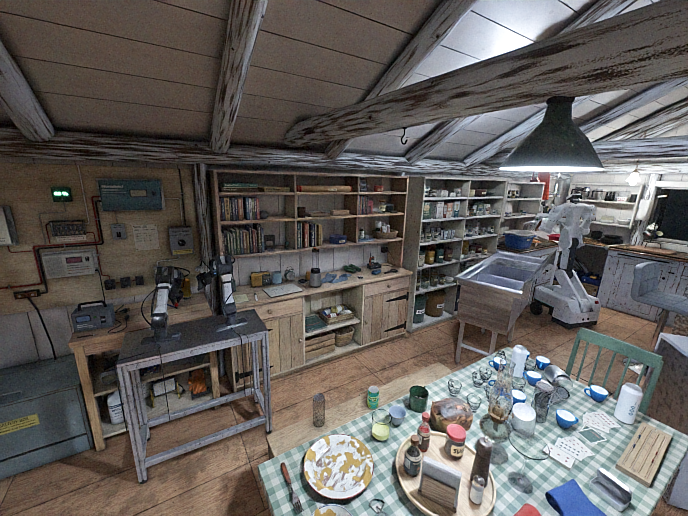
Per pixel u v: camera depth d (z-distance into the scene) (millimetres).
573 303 3640
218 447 1987
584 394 1487
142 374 2028
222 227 2489
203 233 2343
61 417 1831
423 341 3357
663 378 1843
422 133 2893
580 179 4931
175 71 1624
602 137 4096
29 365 2001
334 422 1652
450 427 1112
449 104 1088
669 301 2678
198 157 2169
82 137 1826
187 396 2295
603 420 1324
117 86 1637
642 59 658
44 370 1952
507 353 1824
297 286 2676
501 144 3299
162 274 1854
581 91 788
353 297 3099
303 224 2663
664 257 3809
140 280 2223
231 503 1651
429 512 904
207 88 1786
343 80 1966
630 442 1193
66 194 1901
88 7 1237
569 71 766
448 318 3881
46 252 1935
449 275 3870
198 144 2168
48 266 1901
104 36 1364
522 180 4666
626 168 4329
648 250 3949
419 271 3692
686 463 1617
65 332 2098
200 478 1782
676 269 3750
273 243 2607
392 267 3353
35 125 1613
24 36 1292
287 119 2235
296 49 1654
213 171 2136
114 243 2114
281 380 2654
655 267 2895
